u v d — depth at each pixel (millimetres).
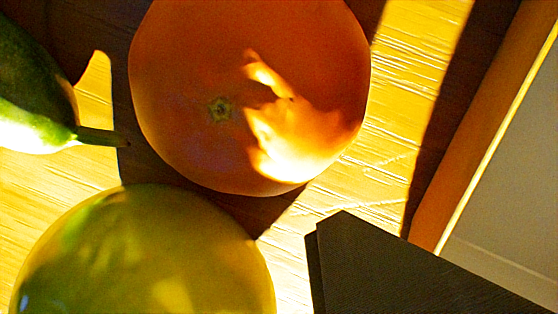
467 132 194
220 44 177
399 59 218
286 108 179
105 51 242
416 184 231
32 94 224
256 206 249
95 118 253
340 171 236
